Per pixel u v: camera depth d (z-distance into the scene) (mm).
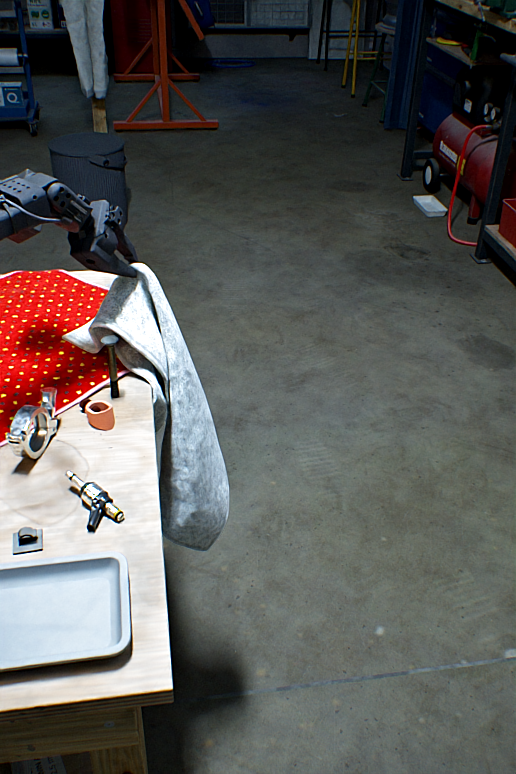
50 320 993
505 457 2049
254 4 5927
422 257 3102
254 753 1345
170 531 1045
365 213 3486
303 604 1621
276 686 1457
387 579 1685
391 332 2590
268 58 6278
